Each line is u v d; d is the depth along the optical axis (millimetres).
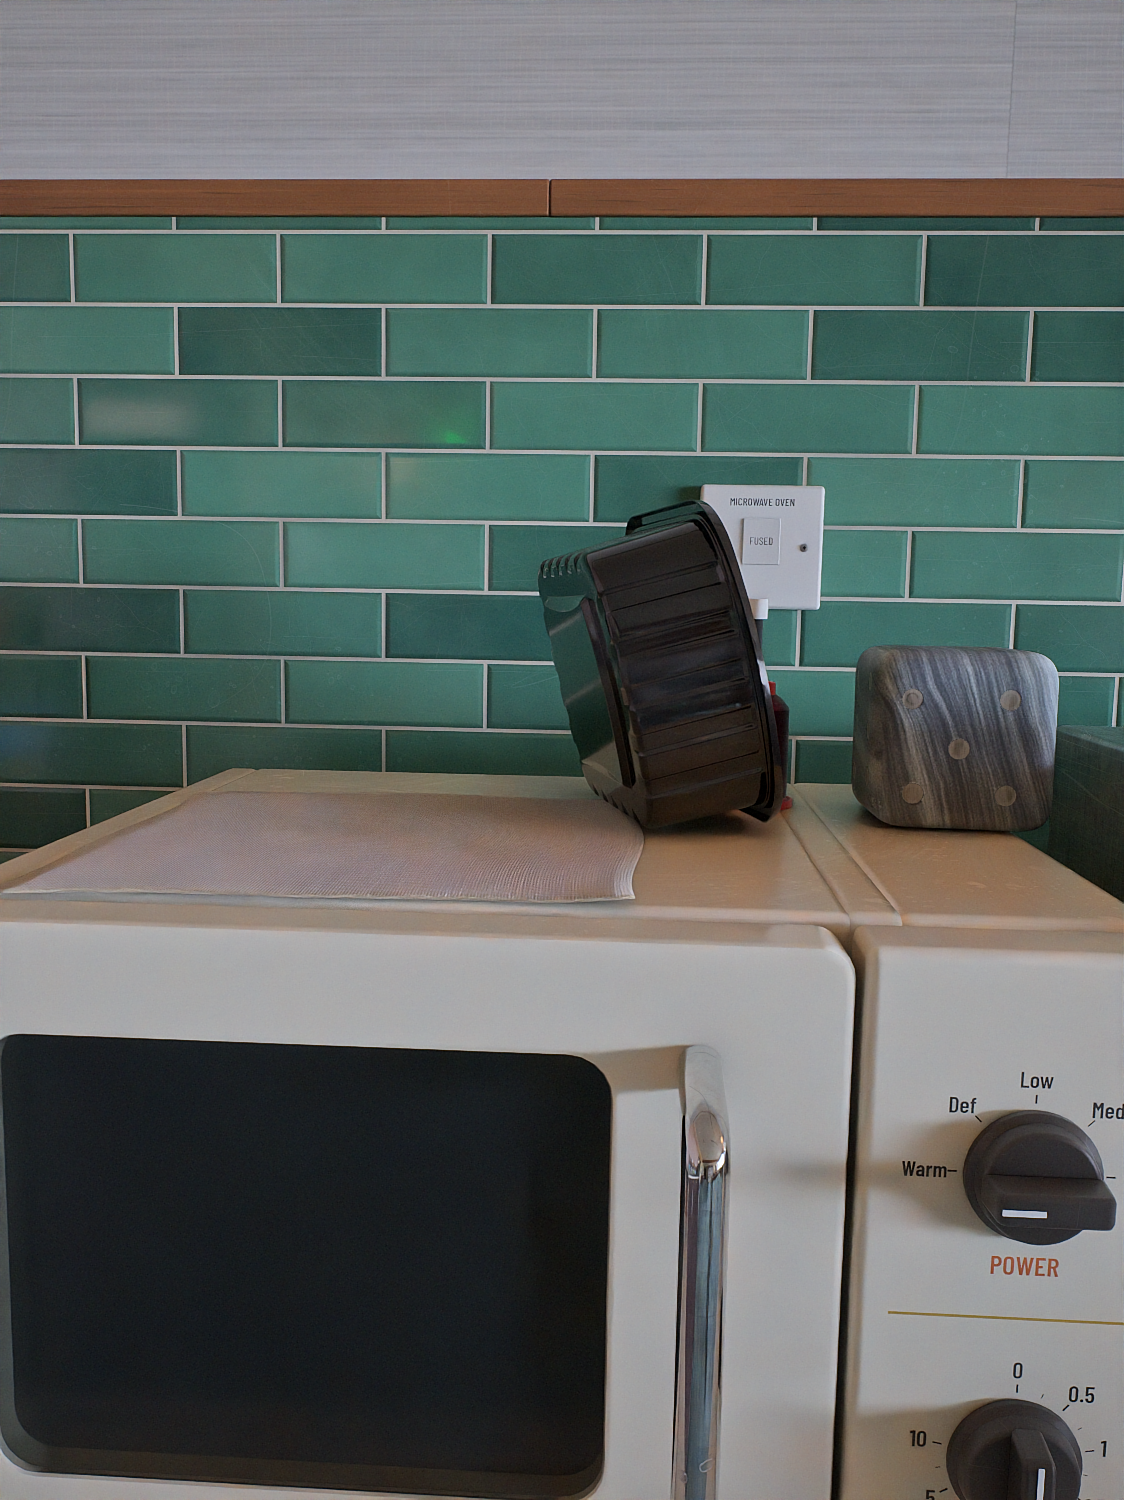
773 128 865
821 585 891
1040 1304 430
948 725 609
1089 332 859
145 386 902
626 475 889
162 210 882
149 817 629
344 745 925
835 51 856
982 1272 430
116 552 918
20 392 907
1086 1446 435
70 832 946
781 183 855
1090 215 847
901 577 887
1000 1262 429
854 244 861
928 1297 432
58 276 896
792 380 875
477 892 472
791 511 874
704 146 869
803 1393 439
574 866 521
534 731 916
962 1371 435
